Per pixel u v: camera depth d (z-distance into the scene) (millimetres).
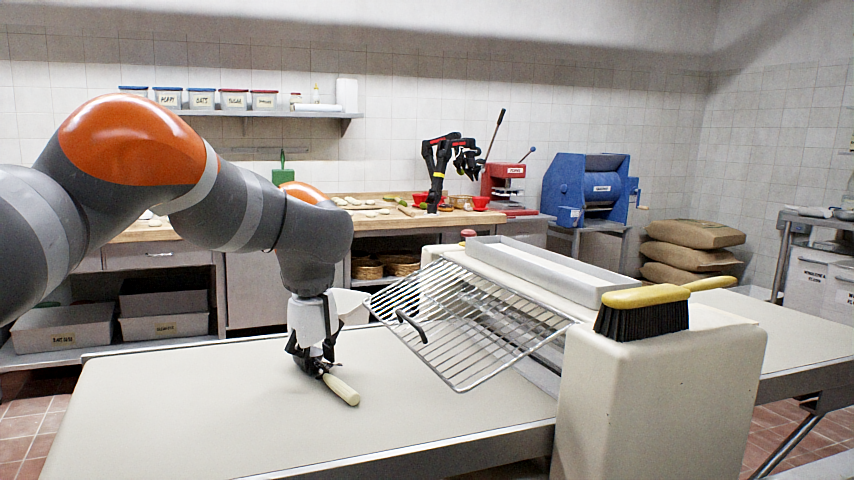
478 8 3744
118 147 554
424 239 4003
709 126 4593
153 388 996
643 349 743
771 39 4045
